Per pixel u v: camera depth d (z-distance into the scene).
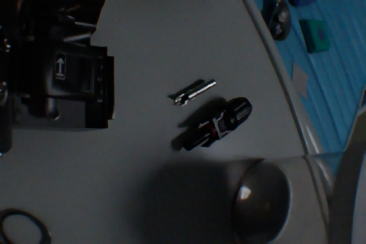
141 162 0.159
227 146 0.201
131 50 0.174
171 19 0.199
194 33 0.209
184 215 0.165
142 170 0.158
